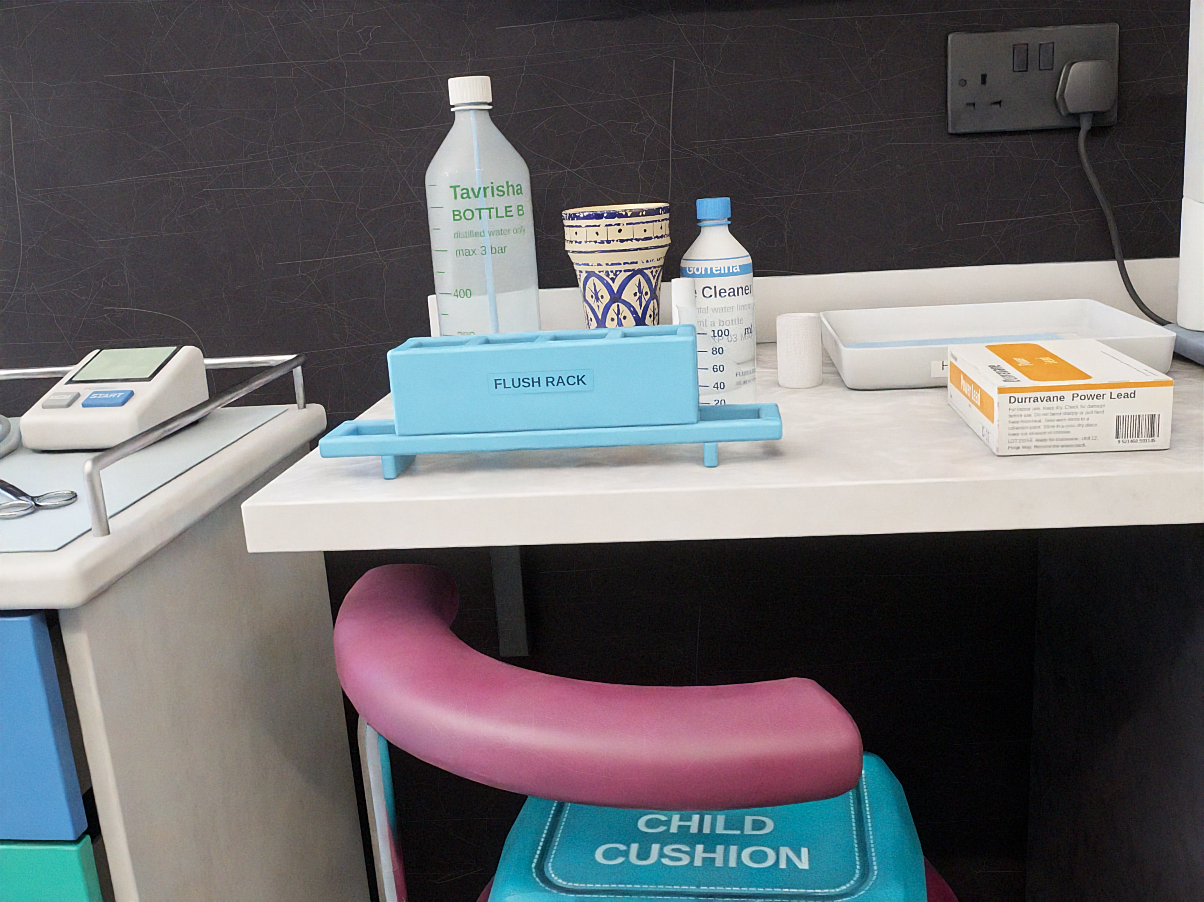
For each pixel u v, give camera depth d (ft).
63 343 3.761
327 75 3.471
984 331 3.306
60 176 3.624
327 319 3.657
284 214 3.588
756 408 2.275
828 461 2.161
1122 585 2.805
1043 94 3.271
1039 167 3.345
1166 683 2.532
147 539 2.347
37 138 3.601
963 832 3.889
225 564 2.837
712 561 3.735
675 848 2.500
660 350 2.126
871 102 3.346
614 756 1.789
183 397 3.108
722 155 3.422
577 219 3.043
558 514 2.085
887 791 2.693
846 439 2.312
